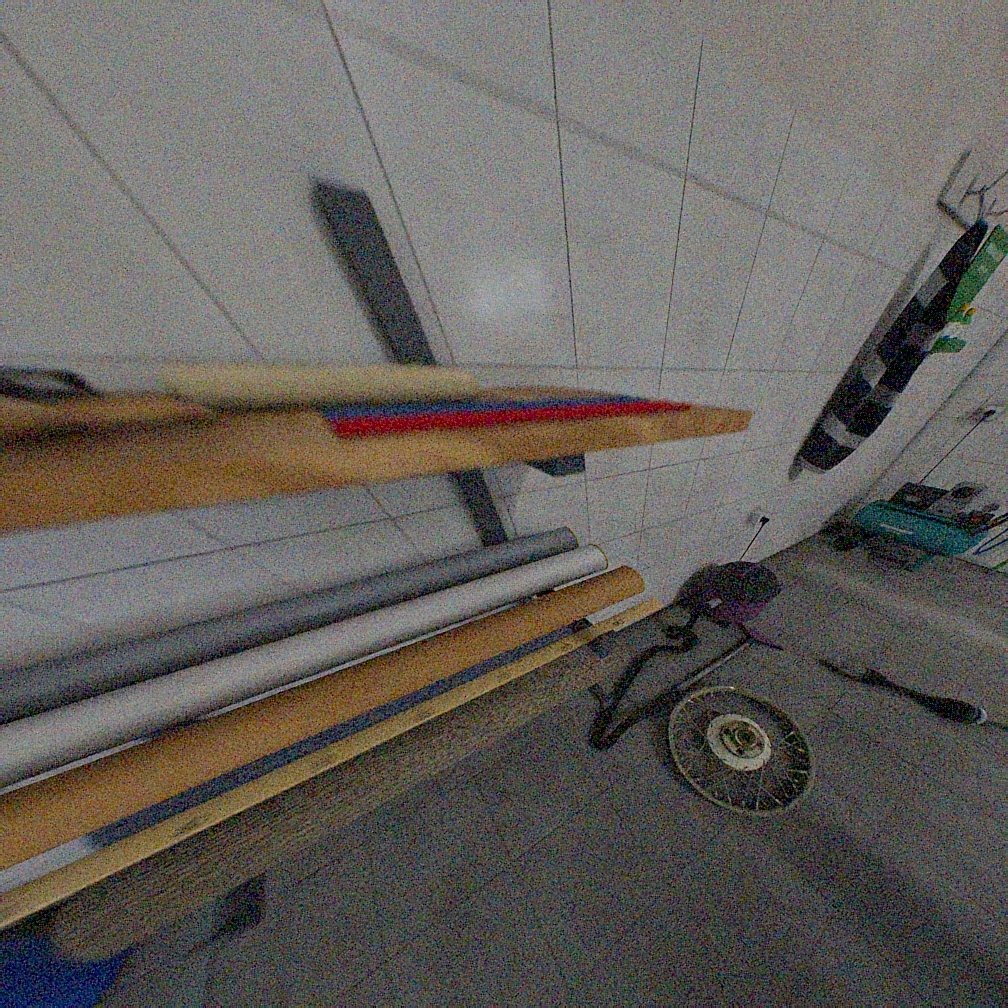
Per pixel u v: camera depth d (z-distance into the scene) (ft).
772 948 2.216
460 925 2.266
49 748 0.899
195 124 0.727
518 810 2.850
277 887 2.401
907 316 2.628
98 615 1.257
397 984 2.047
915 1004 2.037
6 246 0.709
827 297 2.239
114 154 0.704
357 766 1.679
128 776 0.812
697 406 0.967
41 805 0.752
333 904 2.335
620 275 1.424
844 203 1.789
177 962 2.088
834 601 5.519
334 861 2.532
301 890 2.391
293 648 1.169
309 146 0.820
